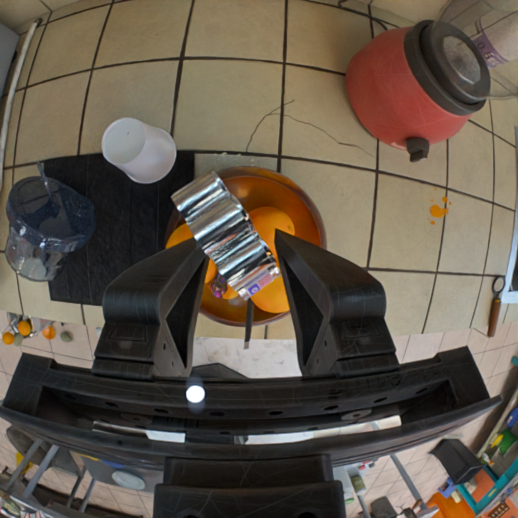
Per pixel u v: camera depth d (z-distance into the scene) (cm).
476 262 39.7
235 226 11.7
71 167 31.6
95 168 32.0
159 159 28.7
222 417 6.3
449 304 41.1
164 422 7.4
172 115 31.7
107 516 161.4
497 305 40.6
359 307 7.4
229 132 32.8
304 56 30.6
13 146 29.8
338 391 6.0
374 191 35.7
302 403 5.8
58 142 30.8
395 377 6.2
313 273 8.6
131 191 33.3
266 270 14.4
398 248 37.9
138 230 34.5
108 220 33.9
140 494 171.3
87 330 131.8
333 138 33.7
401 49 19.5
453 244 38.5
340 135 33.7
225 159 33.6
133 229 34.4
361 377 6.3
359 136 33.8
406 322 41.1
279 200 33.2
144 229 34.6
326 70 31.2
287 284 12.4
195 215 12.5
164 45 28.8
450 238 38.2
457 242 38.5
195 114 31.9
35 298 35.9
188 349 10.5
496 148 34.8
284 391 6.1
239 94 31.6
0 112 27.6
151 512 180.9
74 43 26.7
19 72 25.7
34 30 24.1
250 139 33.2
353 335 7.2
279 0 27.7
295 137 33.5
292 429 7.7
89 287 35.8
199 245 11.6
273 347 57.7
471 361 6.3
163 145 28.5
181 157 32.8
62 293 35.7
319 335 8.4
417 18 27.0
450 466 151.2
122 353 6.5
